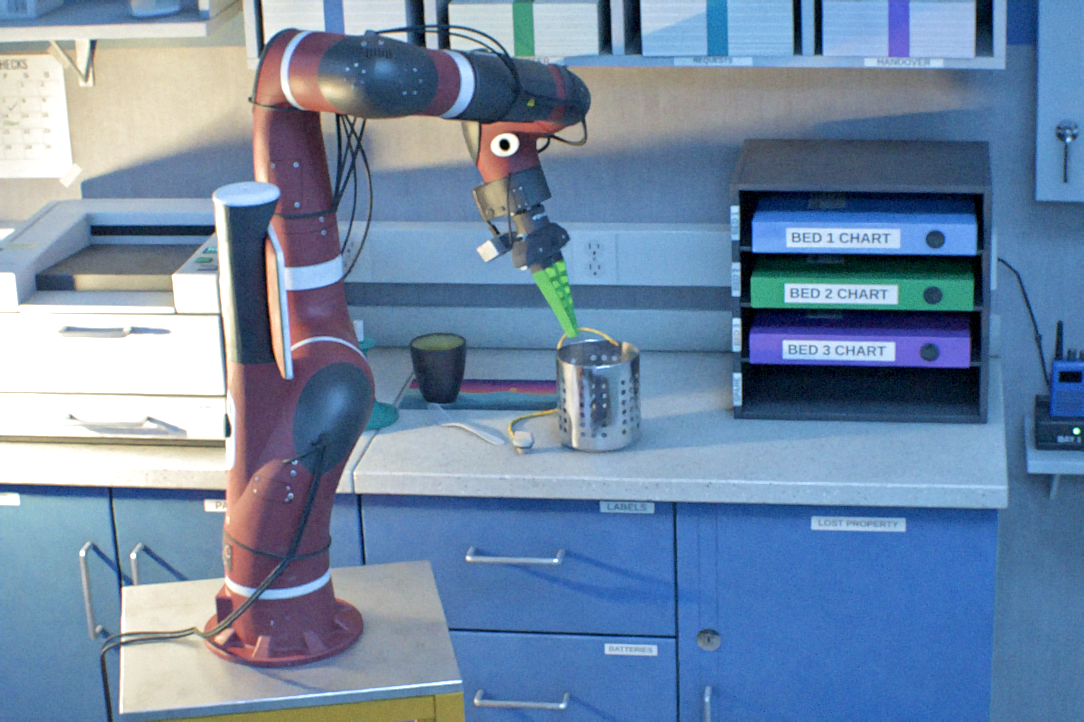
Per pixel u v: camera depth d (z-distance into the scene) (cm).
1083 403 361.1
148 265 355.4
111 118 384.3
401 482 337.9
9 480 348.2
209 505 347.1
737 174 343.5
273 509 300.7
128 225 372.9
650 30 334.1
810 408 351.3
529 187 336.6
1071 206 363.9
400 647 309.0
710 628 341.1
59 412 349.7
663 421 352.1
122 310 342.6
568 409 341.0
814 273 342.7
